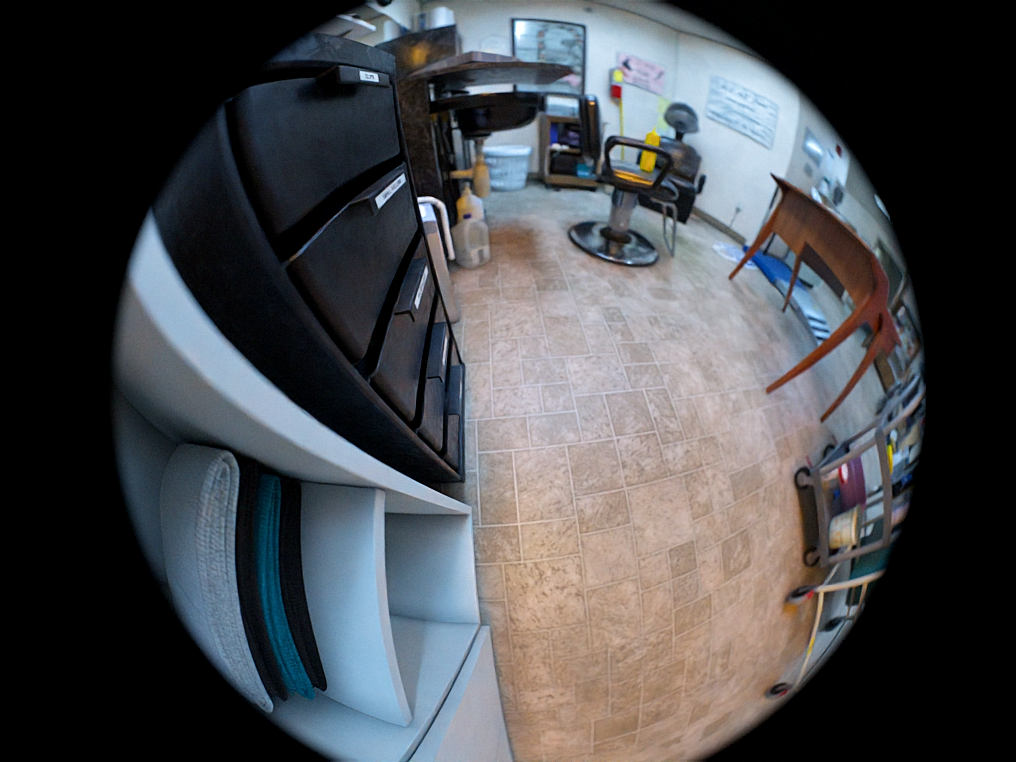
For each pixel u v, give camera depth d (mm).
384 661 102
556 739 203
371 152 159
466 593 415
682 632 384
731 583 431
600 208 1618
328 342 148
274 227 81
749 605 363
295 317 116
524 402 774
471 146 1653
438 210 823
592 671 362
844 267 258
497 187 1785
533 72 410
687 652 337
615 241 1216
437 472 469
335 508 171
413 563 443
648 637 399
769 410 723
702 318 979
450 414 500
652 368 831
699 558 500
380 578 150
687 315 983
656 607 446
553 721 258
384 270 239
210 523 60
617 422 733
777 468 596
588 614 462
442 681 158
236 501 91
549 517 604
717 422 715
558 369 832
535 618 465
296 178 79
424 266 313
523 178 1759
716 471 629
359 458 150
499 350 876
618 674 343
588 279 1087
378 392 243
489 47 682
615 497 621
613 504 612
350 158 129
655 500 607
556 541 571
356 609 126
